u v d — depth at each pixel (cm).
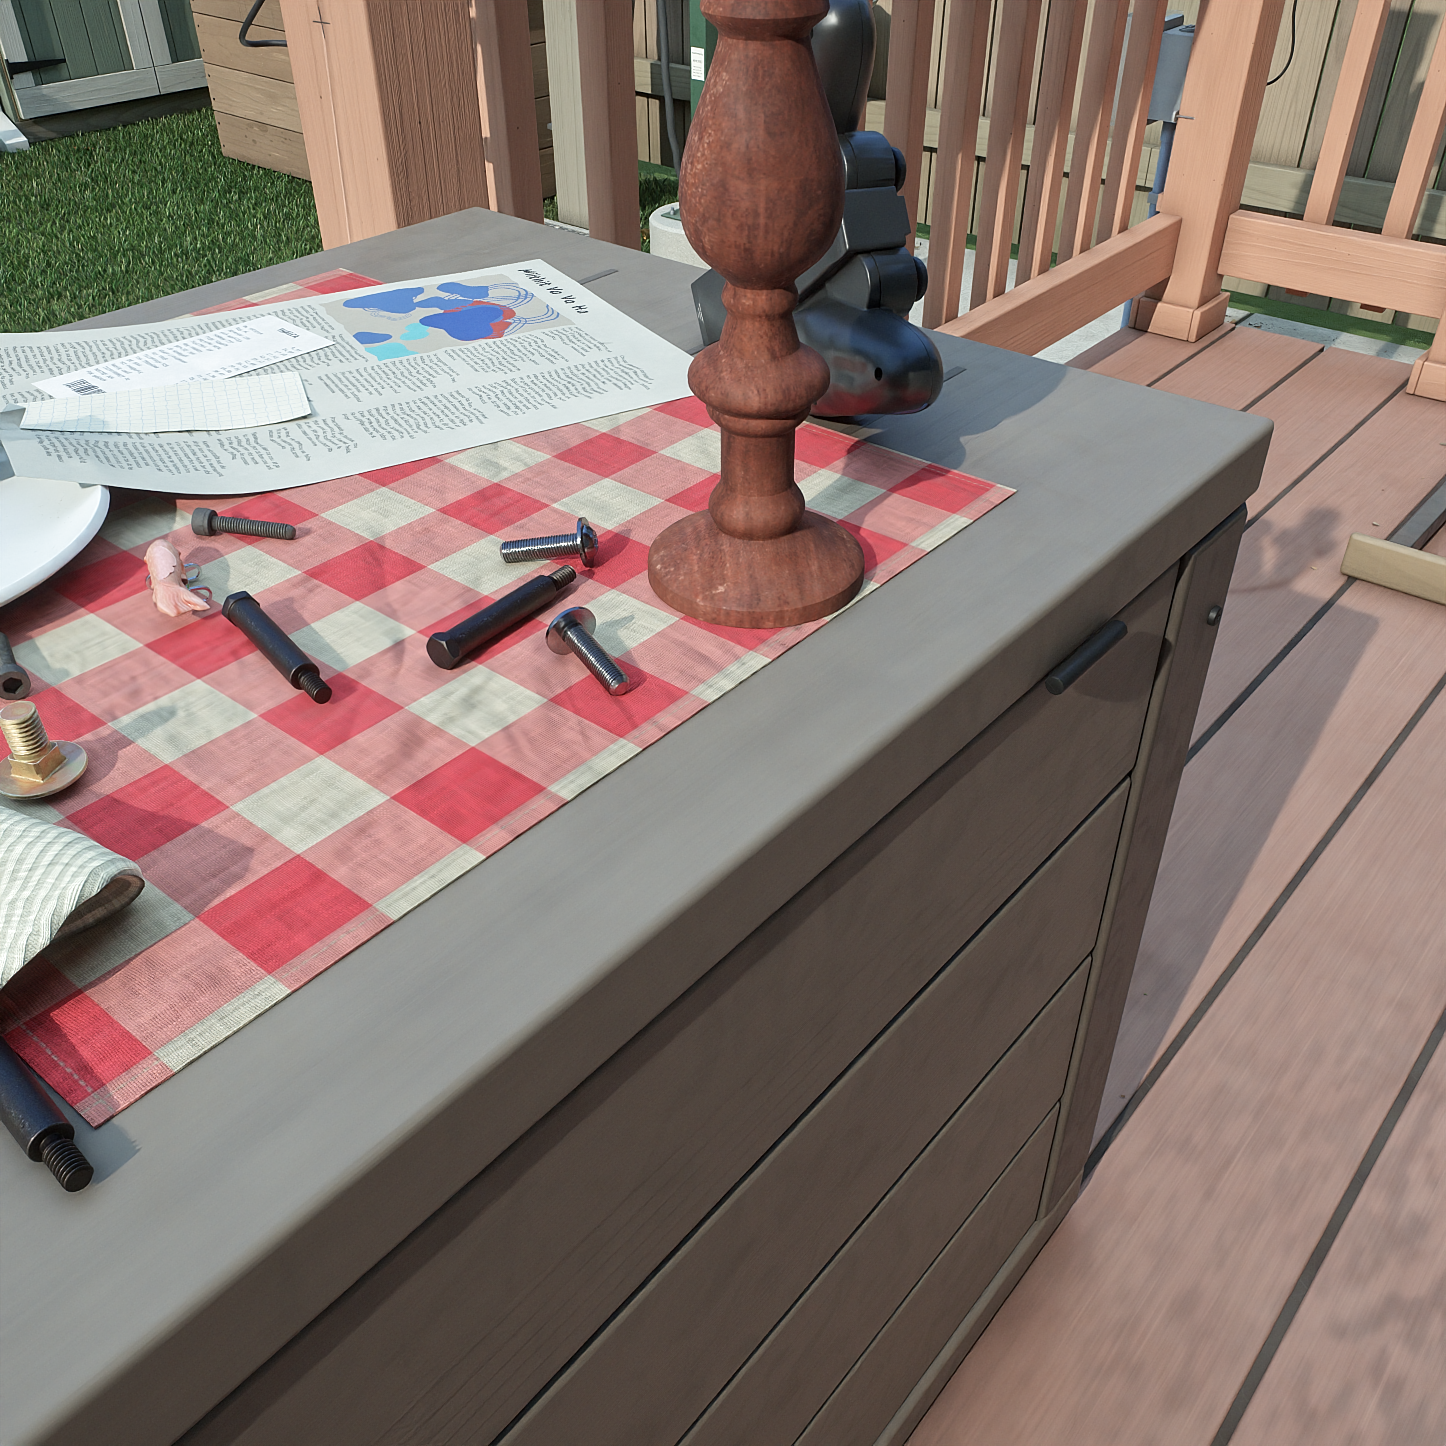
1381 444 187.0
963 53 157.3
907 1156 59.5
